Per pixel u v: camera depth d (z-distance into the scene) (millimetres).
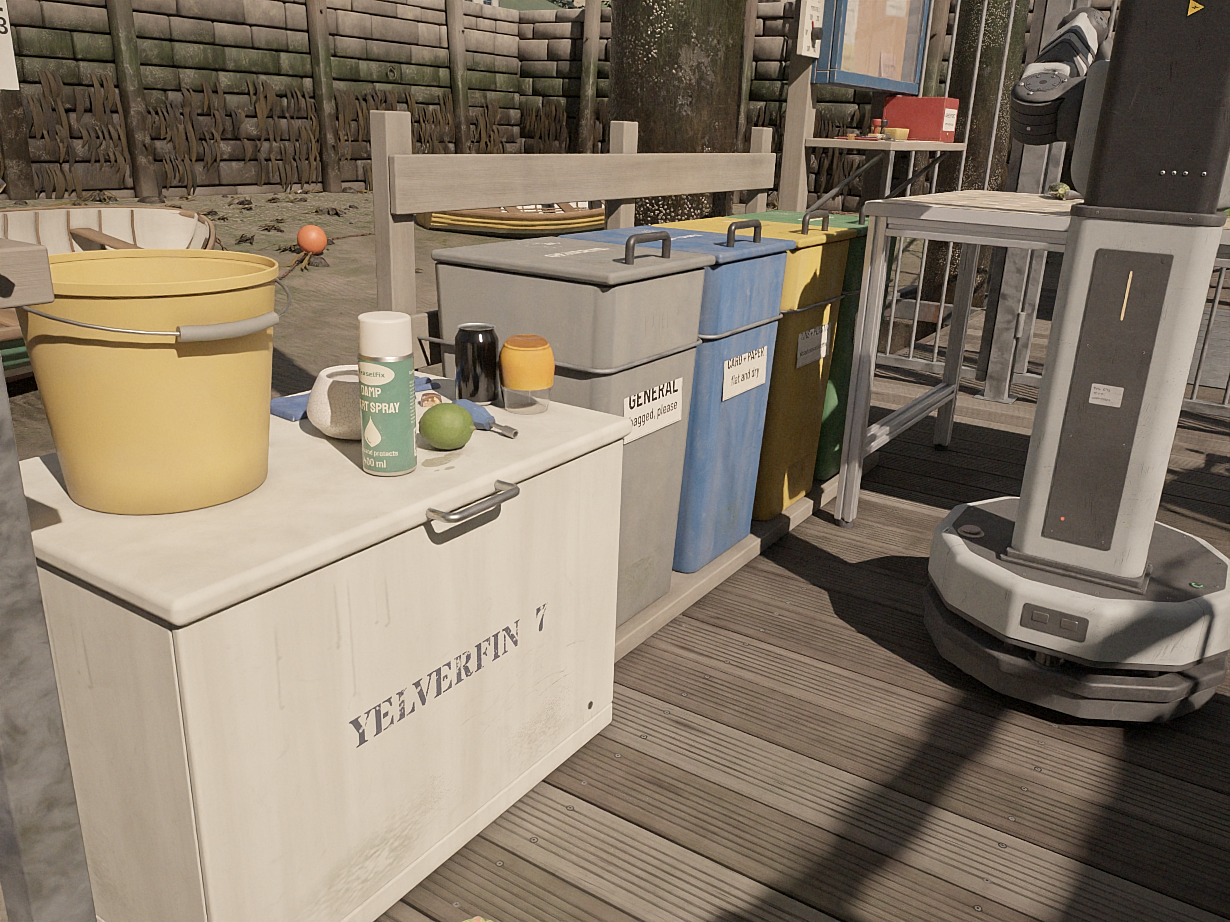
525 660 1375
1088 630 1590
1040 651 1643
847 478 2451
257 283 1034
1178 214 1455
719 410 2003
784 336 2221
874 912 1259
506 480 1231
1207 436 3393
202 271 1189
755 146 2862
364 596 1078
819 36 2803
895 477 2863
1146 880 1332
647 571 1904
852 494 2443
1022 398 3797
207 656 918
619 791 1468
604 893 1273
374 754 1146
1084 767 1569
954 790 1500
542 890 1274
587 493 1421
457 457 1261
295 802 1054
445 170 1772
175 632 889
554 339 1635
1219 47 1391
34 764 781
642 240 1651
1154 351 1519
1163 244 1476
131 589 899
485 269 1679
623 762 1535
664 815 1421
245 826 1002
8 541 728
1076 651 1609
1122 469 1585
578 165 2100
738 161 2706
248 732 979
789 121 2976
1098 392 1575
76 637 1001
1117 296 1525
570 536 1406
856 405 2389
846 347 2563
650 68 2896
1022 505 1697
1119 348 1542
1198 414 3666
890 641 1938
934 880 1317
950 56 3566
